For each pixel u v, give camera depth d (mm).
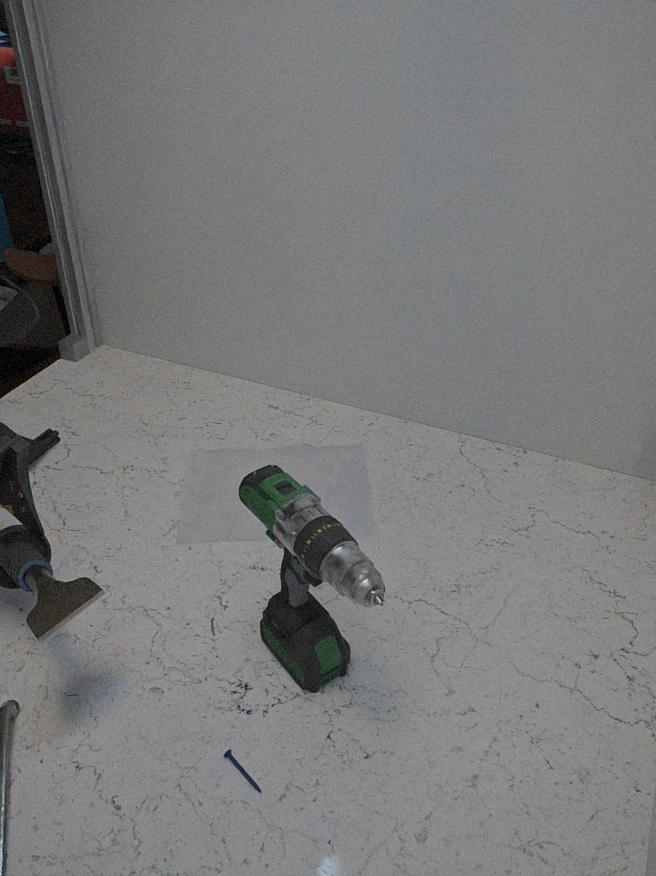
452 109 1056
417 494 1188
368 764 827
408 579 1044
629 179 1013
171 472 1225
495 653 946
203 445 1284
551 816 784
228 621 982
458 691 901
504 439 1292
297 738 850
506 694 899
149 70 1206
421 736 854
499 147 1056
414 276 1205
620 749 845
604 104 980
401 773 819
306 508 810
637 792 806
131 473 1222
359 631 971
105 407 1372
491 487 1203
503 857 751
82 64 1248
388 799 796
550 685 910
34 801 791
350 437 1307
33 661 930
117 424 1330
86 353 1515
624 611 1003
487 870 741
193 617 986
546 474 1231
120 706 881
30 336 1965
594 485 1210
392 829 771
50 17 1229
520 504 1172
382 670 924
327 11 1056
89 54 1234
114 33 1198
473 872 740
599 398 1186
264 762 827
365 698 892
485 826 775
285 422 1341
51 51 1259
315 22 1070
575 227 1070
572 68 974
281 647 918
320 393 1397
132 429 1319
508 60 998
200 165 1256
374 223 1186
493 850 756
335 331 1316
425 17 1011
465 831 771
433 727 863
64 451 1266
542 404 1230
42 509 1151
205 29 1137
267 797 796
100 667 924
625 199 1027
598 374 1167
